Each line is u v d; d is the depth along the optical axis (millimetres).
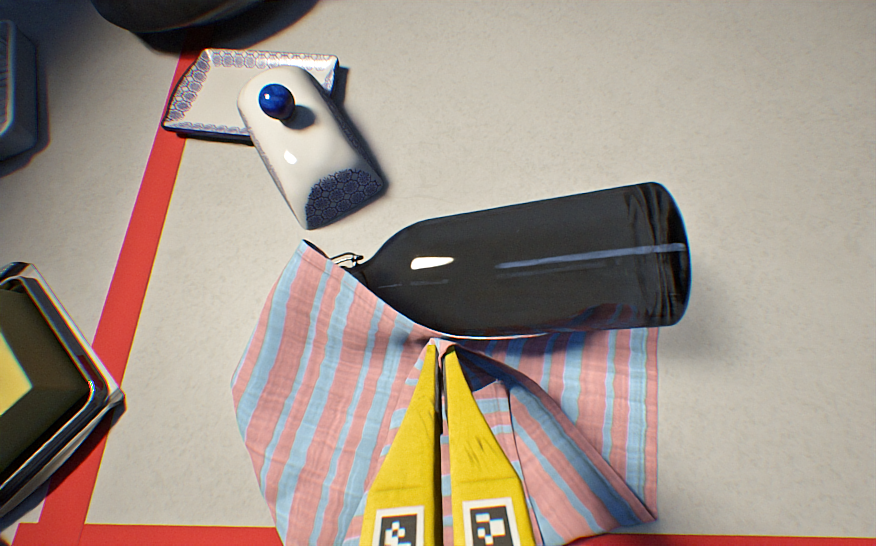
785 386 199
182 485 211
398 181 272
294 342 216
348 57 324
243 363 212
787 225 231
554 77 293
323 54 329
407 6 341
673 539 180
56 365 229
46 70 360
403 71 312
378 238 257
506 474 88
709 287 222
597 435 199
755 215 235
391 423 198
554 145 270
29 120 324
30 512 214
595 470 186
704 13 302
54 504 214
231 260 262
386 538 79
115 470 218
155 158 304
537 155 268
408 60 316
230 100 311
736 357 207
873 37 276
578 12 316
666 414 200
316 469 197
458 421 106
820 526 177
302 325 212
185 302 254
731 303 218
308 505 190
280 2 362
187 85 318
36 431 223
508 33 316
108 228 283
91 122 327
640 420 199
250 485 208
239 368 213
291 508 191
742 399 199
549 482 189
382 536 79
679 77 281
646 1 313
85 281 268
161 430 224
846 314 209
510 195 258
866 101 257
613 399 204
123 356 243
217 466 213
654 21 304
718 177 248
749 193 241
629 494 178
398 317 178
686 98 273
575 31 309
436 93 299
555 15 318
